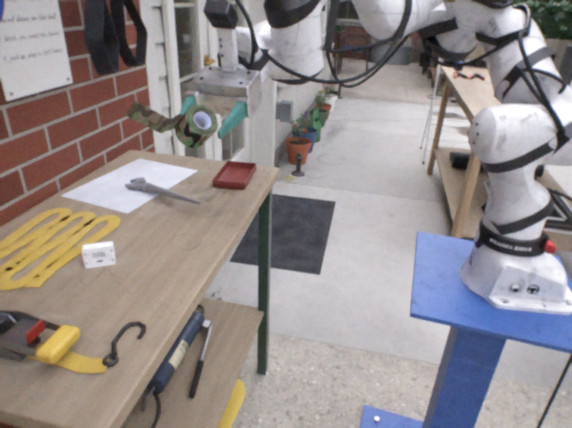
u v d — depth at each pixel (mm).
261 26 844
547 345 774
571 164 774
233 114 689
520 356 1787
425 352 1786
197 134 642
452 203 2541
